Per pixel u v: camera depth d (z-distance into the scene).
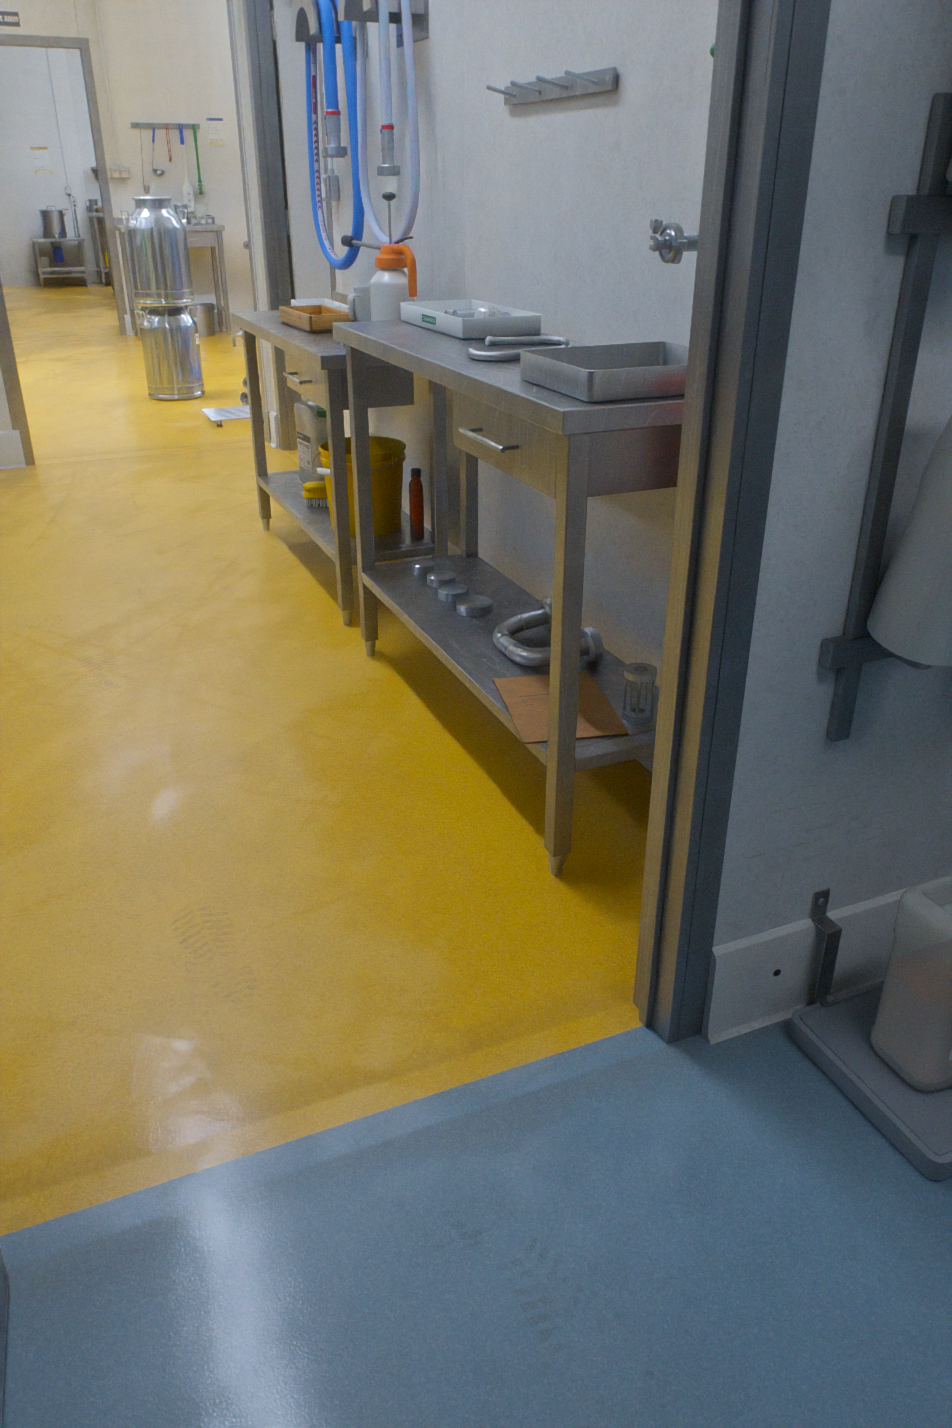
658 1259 1.329
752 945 1.625
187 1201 1.405
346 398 2.999
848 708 1.485
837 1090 1.578
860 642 1.435
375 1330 1.246
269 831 2.209
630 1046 1.658
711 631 1.347
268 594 3.487
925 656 1.347
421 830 2.212
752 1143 1.490
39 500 4.524
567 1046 1.658
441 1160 1.464
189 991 1.770
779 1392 1.183
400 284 2.928
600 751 1.979
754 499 1.287
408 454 3.653
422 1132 1.507
